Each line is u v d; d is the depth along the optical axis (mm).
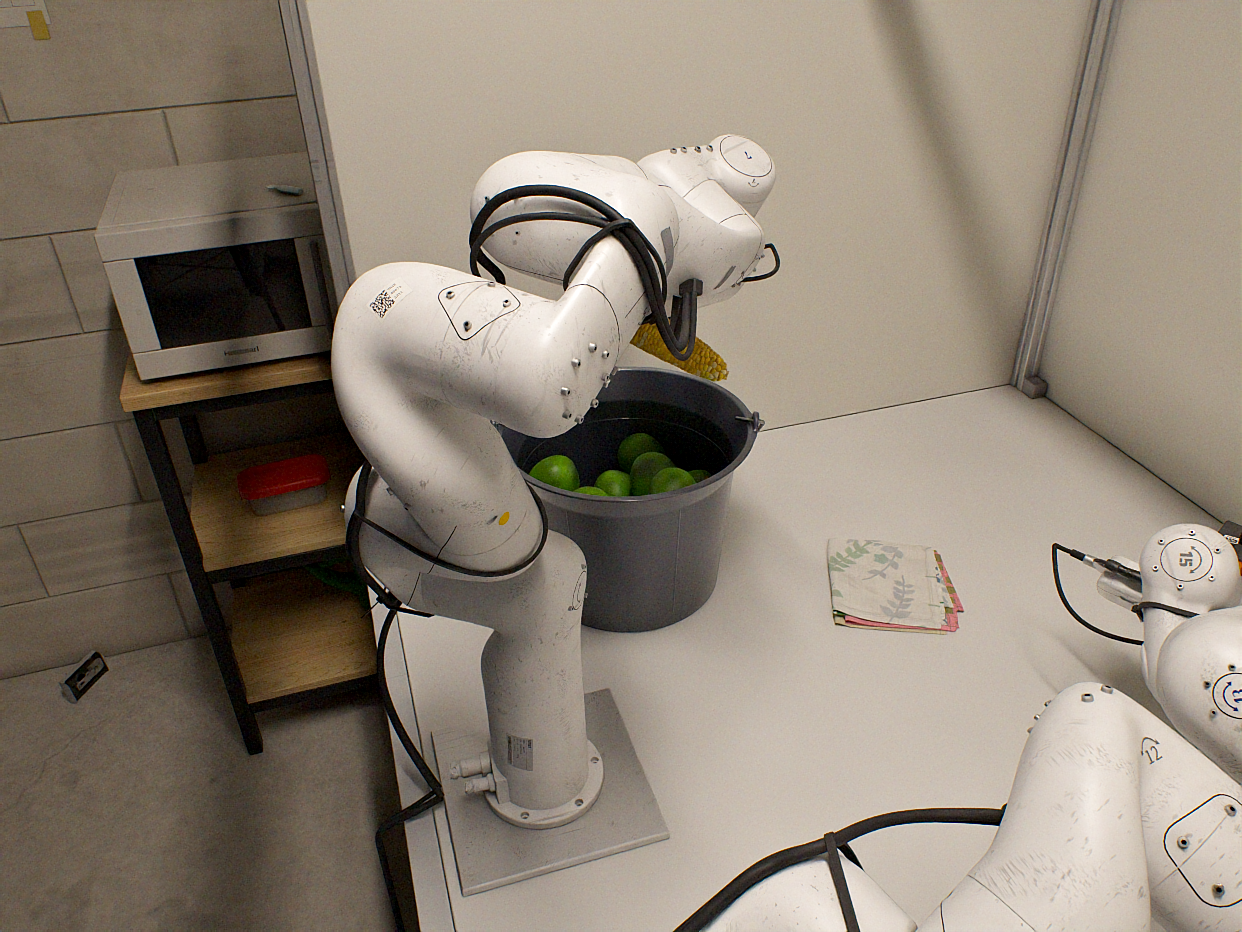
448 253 1311
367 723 2144
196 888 1821
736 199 935
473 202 681
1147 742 527
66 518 2128
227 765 2058
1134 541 1354
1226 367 1329
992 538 1368
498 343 593
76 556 2181
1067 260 1580
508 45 1199
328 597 2250
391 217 1264
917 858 955
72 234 1846
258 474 1942
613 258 615
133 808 1974
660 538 1138
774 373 1570
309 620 2187
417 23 1157
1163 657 616
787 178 1401
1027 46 1405
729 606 1266
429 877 955
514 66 1214
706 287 853
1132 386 1497
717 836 982
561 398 598
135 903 1798
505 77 1217
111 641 2318
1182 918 511
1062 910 461
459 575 777
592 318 604
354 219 1252
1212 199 1302
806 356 1571
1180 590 837
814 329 1549
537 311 599
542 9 1190
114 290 1527
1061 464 1517
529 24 1194
